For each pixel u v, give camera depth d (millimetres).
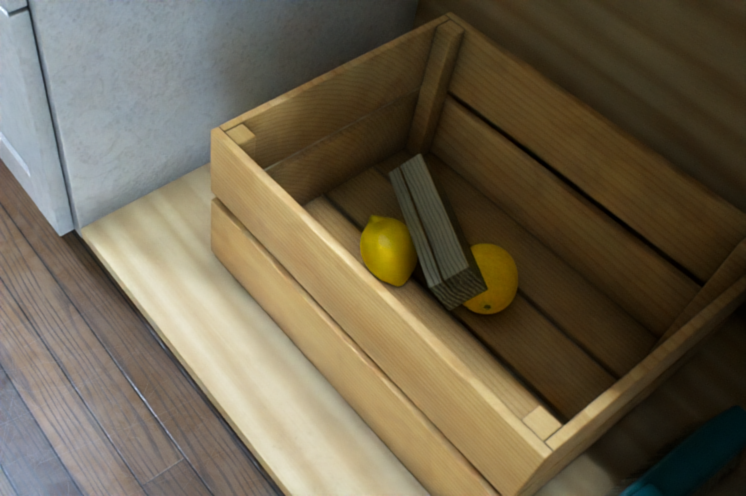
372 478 747
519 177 885
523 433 562
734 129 759
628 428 773
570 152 807
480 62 854
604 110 876
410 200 877
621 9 802
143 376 950
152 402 929
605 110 875
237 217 798
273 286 803
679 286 769
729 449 695
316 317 754
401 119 944
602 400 577
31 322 999
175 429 907
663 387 800
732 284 693
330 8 942
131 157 910
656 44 787
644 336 827
